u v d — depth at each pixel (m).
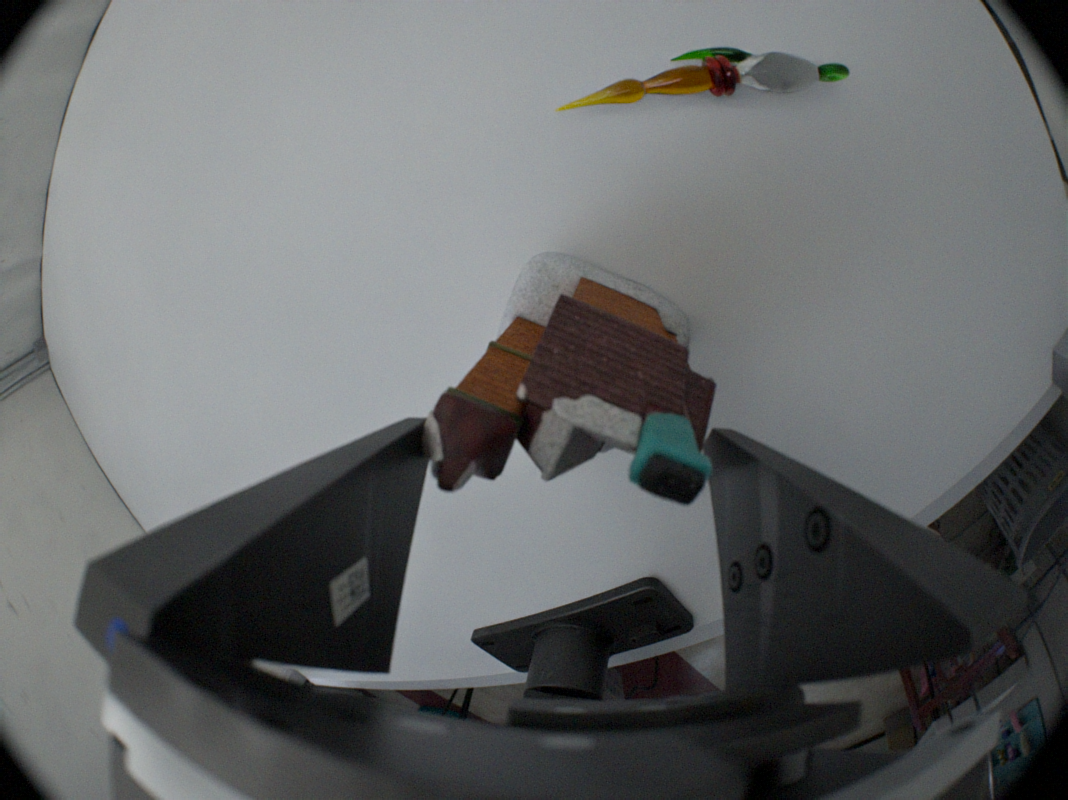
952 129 0.078
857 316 0.146
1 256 0.174
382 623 0.079
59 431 0.431
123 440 0.384
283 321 0.218
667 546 0.233
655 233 0.157
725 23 0.101
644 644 0.272
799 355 0.164
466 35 0.128
